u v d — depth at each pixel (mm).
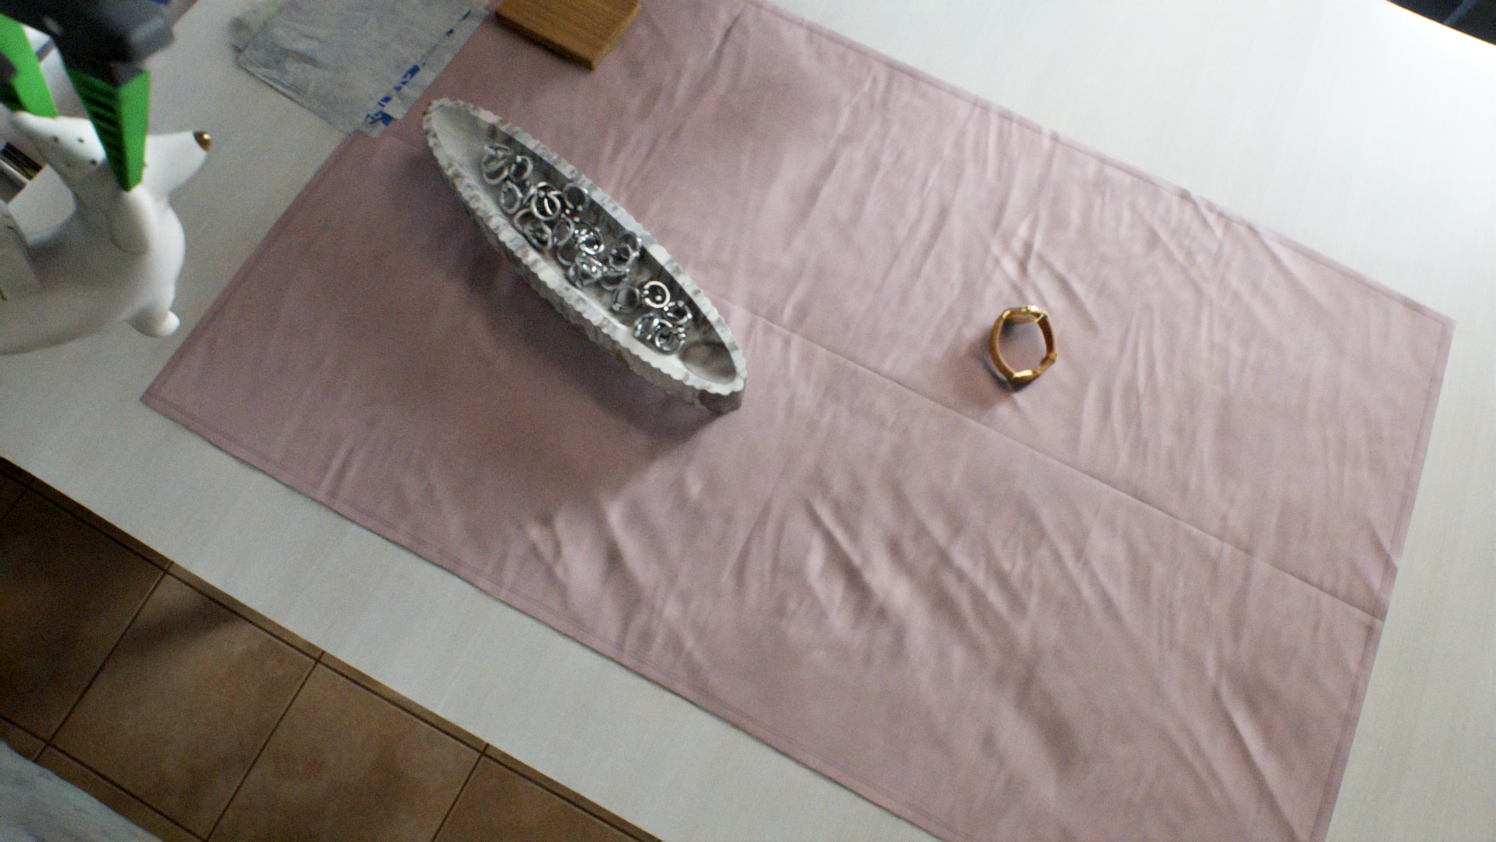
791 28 980
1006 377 855
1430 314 910
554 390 830
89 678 1569
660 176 910
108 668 1576
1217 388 869
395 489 792
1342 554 822
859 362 856
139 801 1510
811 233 899
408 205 883
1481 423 875
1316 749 764
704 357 796
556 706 742
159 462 789
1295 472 845
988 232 911
